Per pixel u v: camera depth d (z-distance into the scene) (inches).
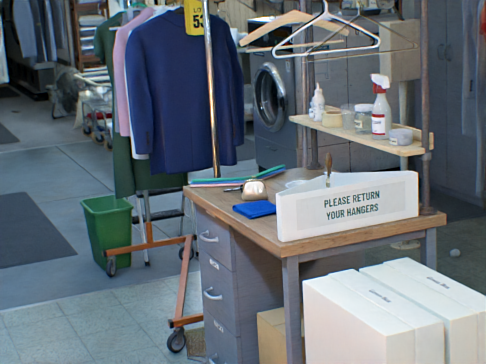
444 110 248.07
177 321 163.16
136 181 198.67
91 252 224.79
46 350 168.89
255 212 122.26
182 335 164.09
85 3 420.19
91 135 360.84
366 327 94.40
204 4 153.08
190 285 198.01
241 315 132.18
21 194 285.76
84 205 211.63
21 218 258.30
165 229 240.28
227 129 172.83
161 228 241.39
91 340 172.17
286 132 257.80
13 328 180.16
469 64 191.19
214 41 169.20
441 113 249.58
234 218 122.09
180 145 169.16
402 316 95.13
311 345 107.92
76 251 226.28
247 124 382.32
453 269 198.14
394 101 263.10
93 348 168.53
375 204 114.74
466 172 243.07
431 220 117.54
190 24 157.65
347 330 98.55
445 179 252.59
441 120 250.09
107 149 342.98
